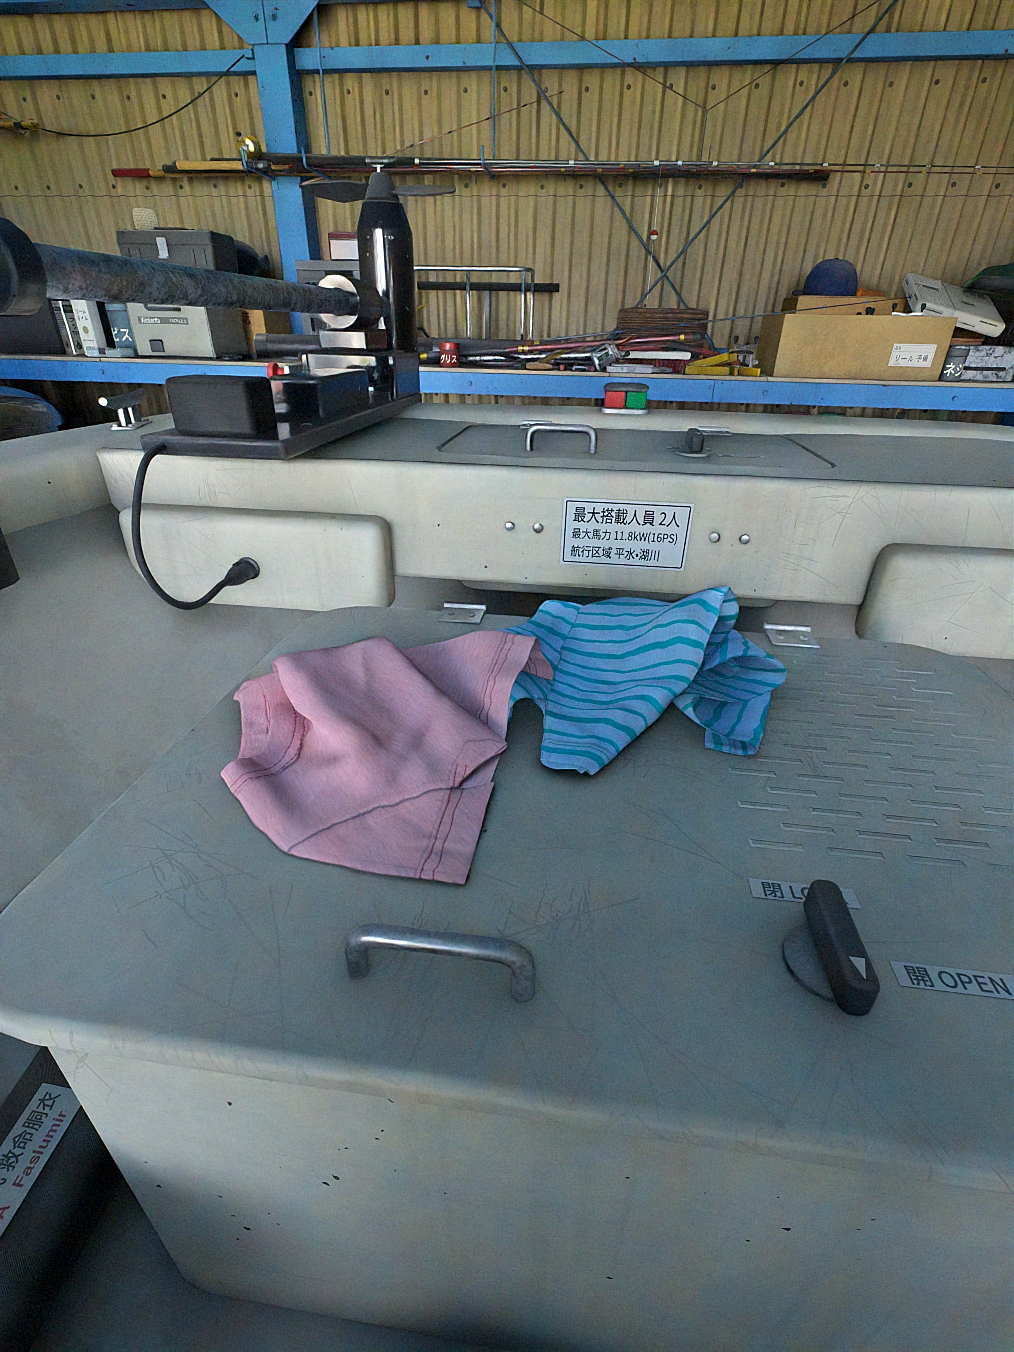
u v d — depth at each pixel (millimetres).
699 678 471
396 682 439
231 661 747
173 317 2211
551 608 574
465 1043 239
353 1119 268
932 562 587
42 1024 244
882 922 292
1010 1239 246
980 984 264
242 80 2416
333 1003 252
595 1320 341
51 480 639
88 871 310
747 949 278
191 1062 238
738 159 2344
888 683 493
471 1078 228
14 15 2422
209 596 615
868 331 1918
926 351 1924
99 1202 405
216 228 2678
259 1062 234
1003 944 282
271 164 2308
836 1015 252
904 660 528
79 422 2164
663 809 358
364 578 669
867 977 239
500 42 2279
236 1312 394
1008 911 299
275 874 311
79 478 666
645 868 319
